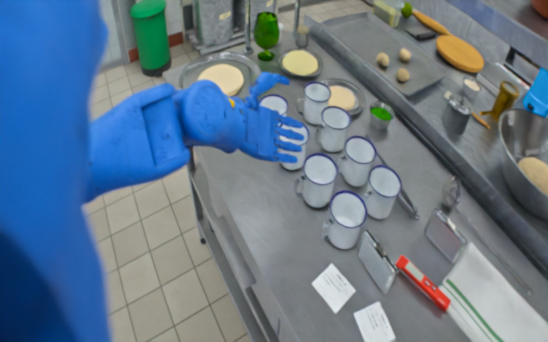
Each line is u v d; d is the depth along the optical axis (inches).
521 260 29.21
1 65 2.27
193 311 59.37
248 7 45.44
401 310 26.10
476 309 25.75
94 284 3.79
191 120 17.11
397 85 46.67
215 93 18.17
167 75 45.17
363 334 24.80
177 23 114.88
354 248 29.72
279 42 51.27
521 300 25.64
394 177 31.52
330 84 45.10
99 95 98.69
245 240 29.68
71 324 2.77
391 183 32.16
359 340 24.52
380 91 44.72
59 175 2.81
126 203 73.39
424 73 49.70
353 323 25.38
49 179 2.59
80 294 3.17
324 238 28.76
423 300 26.66
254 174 34.56
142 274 62.95
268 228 30.59
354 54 47.38
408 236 30.75
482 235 30.63
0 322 2.42
